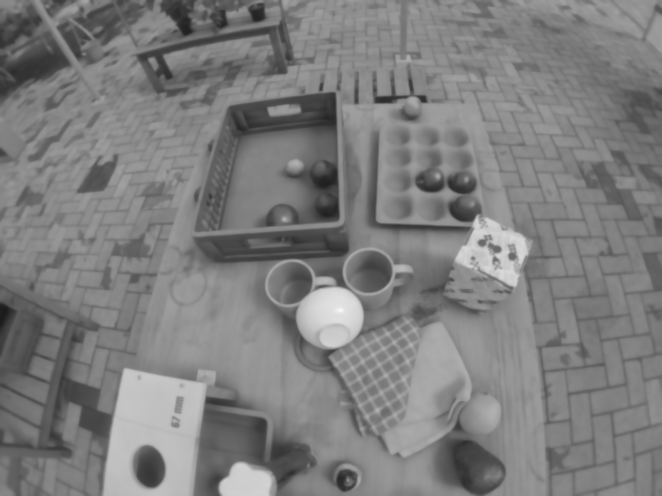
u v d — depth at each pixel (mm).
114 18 4422
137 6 4497
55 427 1241
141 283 1642
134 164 2162
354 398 512
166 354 604
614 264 1374
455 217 684
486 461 398
